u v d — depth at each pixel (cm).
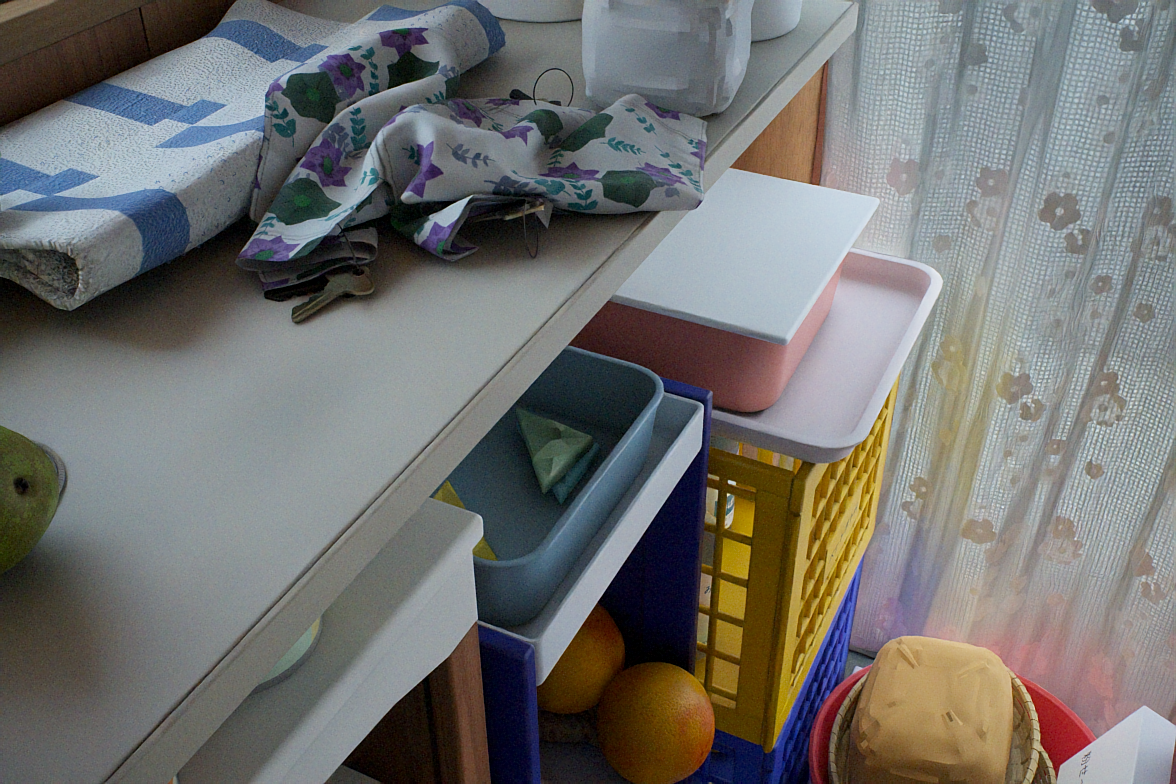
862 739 126.6
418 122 64.2
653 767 102.4
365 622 55.7
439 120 64.3
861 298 122.1
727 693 118.4
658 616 108.7
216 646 42.0
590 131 70.2
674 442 89.4
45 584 44.5
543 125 70.0
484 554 81.3
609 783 112.2
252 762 49.5
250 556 45.6
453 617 63.0
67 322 58.7
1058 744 140.0
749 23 80.3
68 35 78.3
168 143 69.7
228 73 80.8
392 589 57.4
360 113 68.8
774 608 109.1
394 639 56.3
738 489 103.8
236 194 63.2
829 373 111.7
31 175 69.3
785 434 100.0
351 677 53.6
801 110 129.8
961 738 123.3
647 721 102.1
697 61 74.0
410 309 59.5
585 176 67.7
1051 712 140.8
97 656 41.7
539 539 86.1
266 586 44.3
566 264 63.0
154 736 39.0
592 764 113.8
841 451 100.4
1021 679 143.3
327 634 55.1
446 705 66.4
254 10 88.6
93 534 46.6
